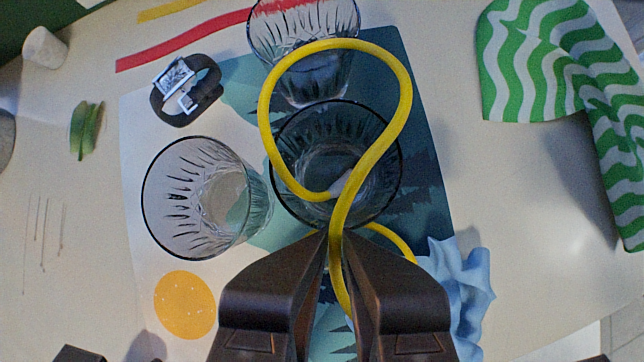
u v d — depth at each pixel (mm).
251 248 248
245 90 264
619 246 235
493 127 255
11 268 260
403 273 82
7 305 255
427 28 269
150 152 261
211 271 247
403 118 131
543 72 243
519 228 244
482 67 256
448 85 261
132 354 245
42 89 285
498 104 254
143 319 248
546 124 253
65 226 262
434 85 262
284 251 103
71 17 282
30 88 287
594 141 226
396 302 67
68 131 275
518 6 260
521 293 237
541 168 249
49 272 258
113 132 271
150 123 265
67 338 248
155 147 262
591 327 378
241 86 264
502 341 233
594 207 242
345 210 127
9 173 275
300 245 111
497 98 254
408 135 253
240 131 259
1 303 256
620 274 232
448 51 265
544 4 246
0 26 233
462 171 252
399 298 68
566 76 241
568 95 243
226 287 71
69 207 265
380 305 67
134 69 278
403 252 225
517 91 252
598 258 236
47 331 250
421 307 66
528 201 246
